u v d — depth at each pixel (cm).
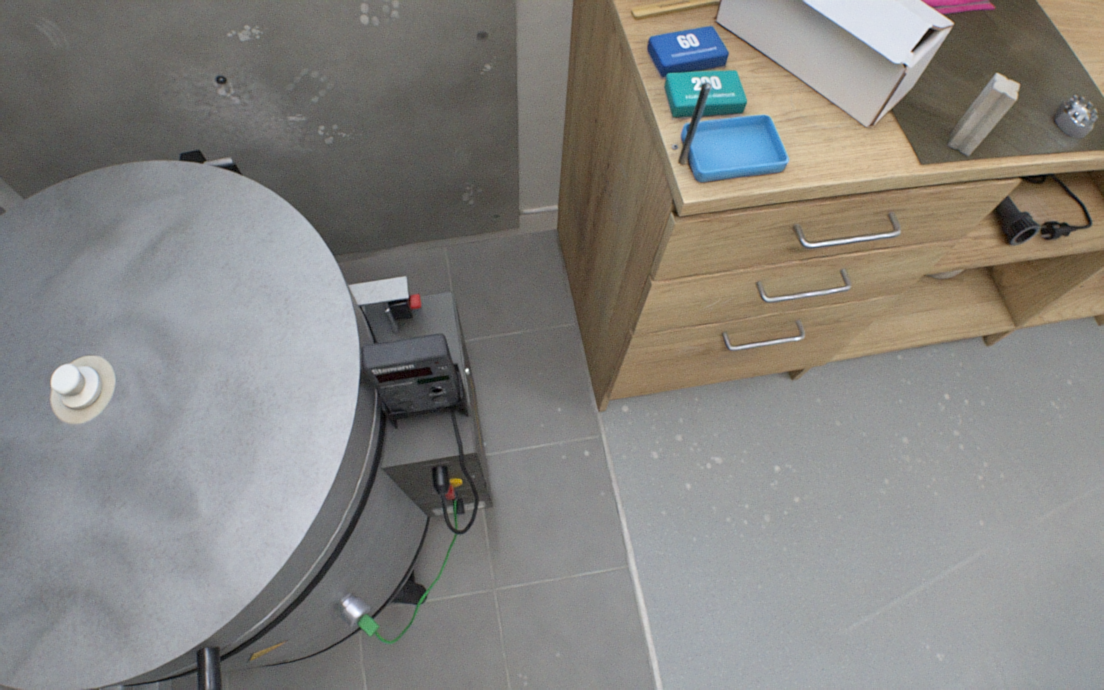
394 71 112.3
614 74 90.0
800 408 150.6
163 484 61.3
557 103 130.4
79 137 111.3
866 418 149.2
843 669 128.8
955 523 139.2
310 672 131.8
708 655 131.1
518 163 146.0
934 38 65.0
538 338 159.1
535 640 133.3
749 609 134.2
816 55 72.2
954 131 72.0
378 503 78.6
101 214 73.8
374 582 92.7
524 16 109.3
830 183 71.0
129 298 69.2
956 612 131.9
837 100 74.6
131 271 70.6
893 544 138.1
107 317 68.4
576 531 141.4
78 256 71.6
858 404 150.5
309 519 59.7
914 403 150.2
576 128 123.5
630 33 80.5
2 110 101.2
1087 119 70.2
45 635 56.0
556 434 149.8
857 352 142.9
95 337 67.6
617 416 151.1
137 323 68.0
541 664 131.5
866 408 150.1
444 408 79.0
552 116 133.7
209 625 56.3
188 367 65.9
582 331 155.6
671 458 147.0
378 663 132.3
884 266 96.1
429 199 147.9
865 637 131.0
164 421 63.7
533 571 138.5
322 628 86.6
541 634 133.7
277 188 135.7
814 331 118.0
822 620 132.8
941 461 144.7
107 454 62.5
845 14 64.3
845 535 139.3
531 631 134.0
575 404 152.4
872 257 92.5
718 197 70.6
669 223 77.7
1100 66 79.1
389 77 113.3
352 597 83.8
